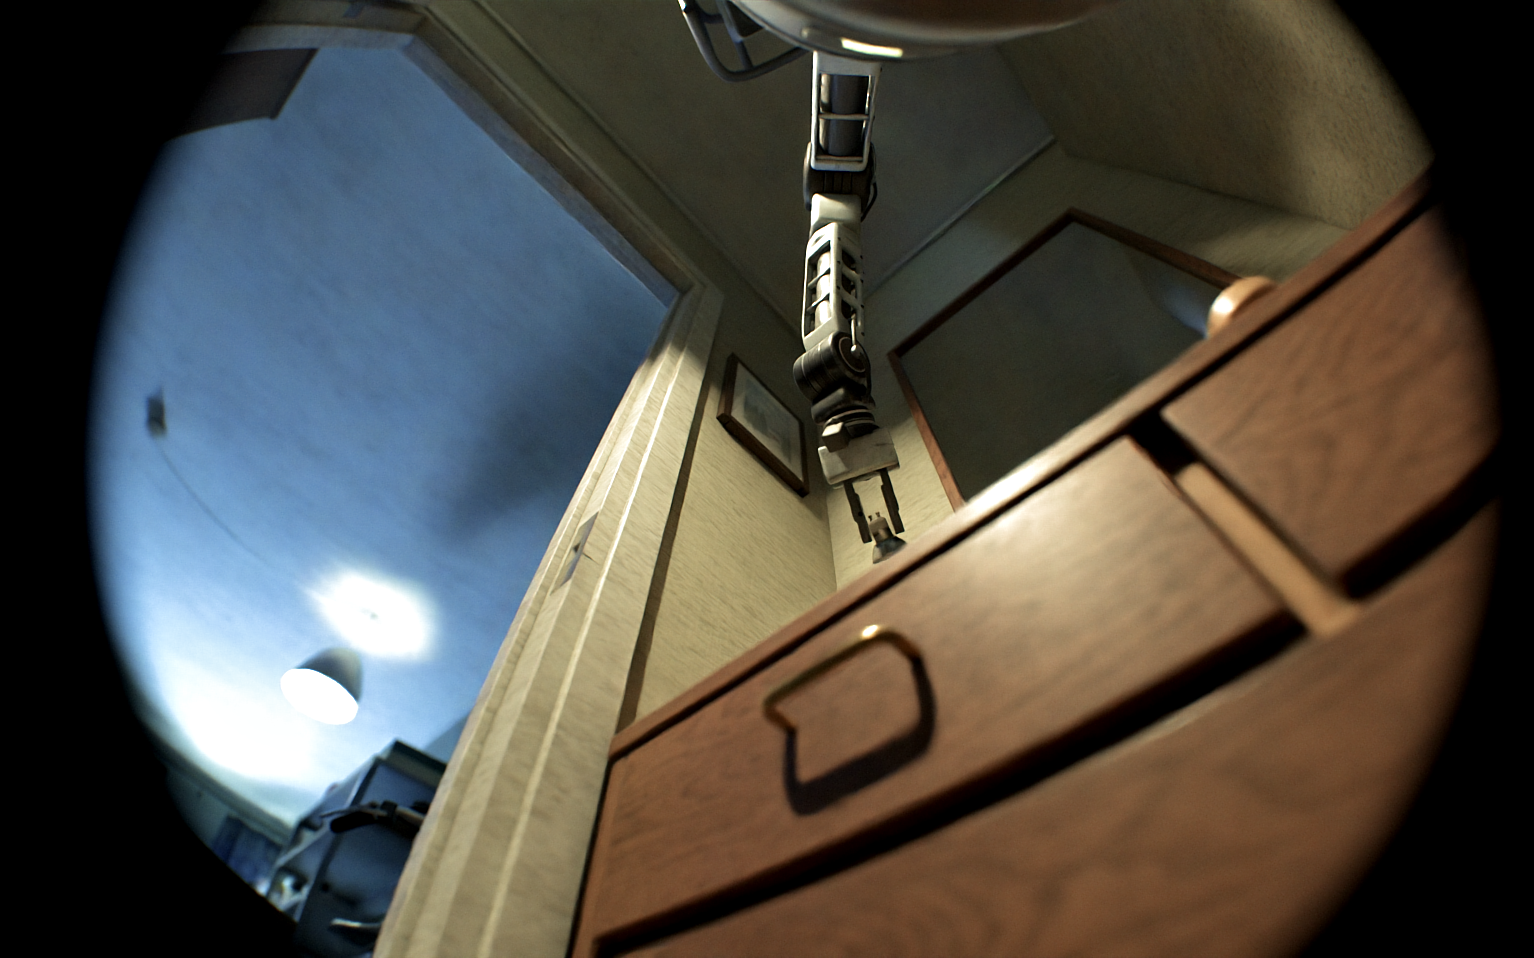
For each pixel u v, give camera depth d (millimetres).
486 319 2023
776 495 1107
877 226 1910
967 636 314
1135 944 175
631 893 352
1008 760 254
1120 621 259
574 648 540
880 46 337
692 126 1747
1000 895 216
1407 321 241
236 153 1687
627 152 1748
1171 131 1032
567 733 467
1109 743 245
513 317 2023
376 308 1984
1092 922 189
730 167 1809
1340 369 255
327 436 2227
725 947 281
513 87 1308
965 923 217
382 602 2670
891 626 357
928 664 319
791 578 955
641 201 1591
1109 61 1046
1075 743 249
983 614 316
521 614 583
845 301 822
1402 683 167
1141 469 305
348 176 1761
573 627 554
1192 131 968
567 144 1368
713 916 344
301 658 2868
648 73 1669
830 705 349
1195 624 234
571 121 1543
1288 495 239
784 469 1163
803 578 988
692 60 1656
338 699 2450
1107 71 1081
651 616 648
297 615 2712
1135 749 219
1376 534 202
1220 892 168
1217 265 920
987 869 227
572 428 2244
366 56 1590
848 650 322
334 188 1776
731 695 421
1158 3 788
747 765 362
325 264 1897
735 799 349
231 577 2588
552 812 415
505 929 338
